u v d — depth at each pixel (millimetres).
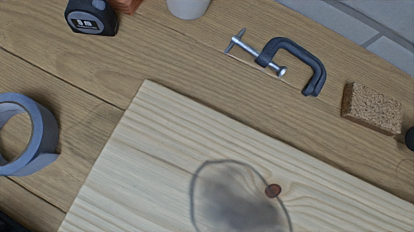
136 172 277
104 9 319
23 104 272
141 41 371
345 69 416
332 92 396
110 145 281
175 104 309
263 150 308
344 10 396
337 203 302
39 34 349
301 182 303
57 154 296
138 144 287
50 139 286
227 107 359
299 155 314
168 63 366
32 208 277
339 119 383
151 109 302
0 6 353
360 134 381
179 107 308
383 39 406
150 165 282
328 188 306
